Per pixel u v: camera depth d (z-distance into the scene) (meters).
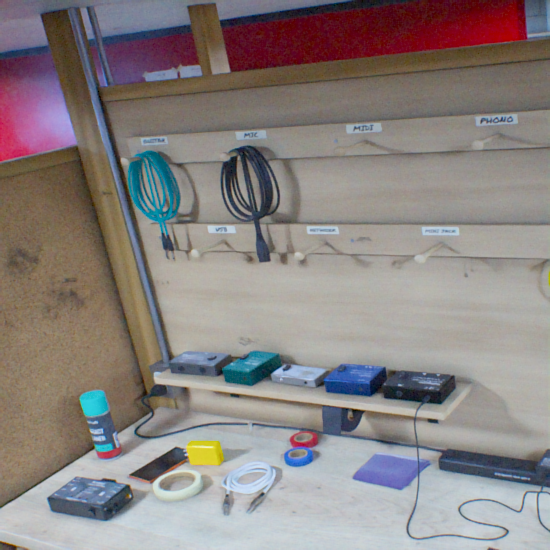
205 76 1.766
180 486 1.849
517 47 1.433
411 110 1.582
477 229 1.593
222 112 1.792
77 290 2.067
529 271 1.601
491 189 1.569
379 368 1.805
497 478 1.708
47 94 4.906
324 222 1.782
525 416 1.739
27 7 1.664
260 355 1.958
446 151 1.559
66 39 1.908
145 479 1.883
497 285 1.646
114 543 1.664
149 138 1.890
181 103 1.834
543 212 1.539
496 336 1.694
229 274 1.972
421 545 1.532
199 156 1.843
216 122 1.810
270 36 4.042
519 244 1.564
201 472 1.898
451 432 1.848
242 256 1.930
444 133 1.545
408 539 1.554
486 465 1.713
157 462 1.954
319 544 1.574
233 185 1.779
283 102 1.709
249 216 1.782
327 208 1.763
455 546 1.516
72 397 2.072
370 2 3.724
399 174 1.649
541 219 1.546
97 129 1.975
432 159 1.602
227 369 1.903
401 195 1.666
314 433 1.978
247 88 1.737
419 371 1.822
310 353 1.952
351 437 1.970
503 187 1.556
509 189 1.552
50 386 2.011
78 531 1.723
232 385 1.907
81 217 2.065
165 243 1.908
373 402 1.728
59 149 1.992
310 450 1.899
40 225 1.961
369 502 1.692
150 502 1.799
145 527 1.706
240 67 4.195
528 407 1.726
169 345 2.173
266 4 3.027
